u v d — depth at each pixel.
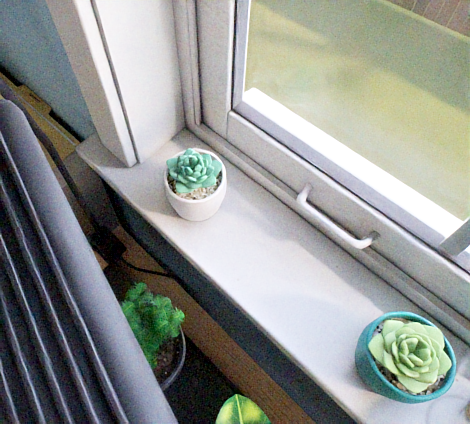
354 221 0.460
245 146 0.534
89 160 0.599
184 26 0.445
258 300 0.474
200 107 0.563
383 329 0.383
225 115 0.522
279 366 0.748
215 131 0.569
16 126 0.207
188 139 0.594
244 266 0.495
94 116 0.543
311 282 0.476
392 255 0.447
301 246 0.498
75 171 0.714
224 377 0.607
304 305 0.465
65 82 0.607
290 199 0.513
